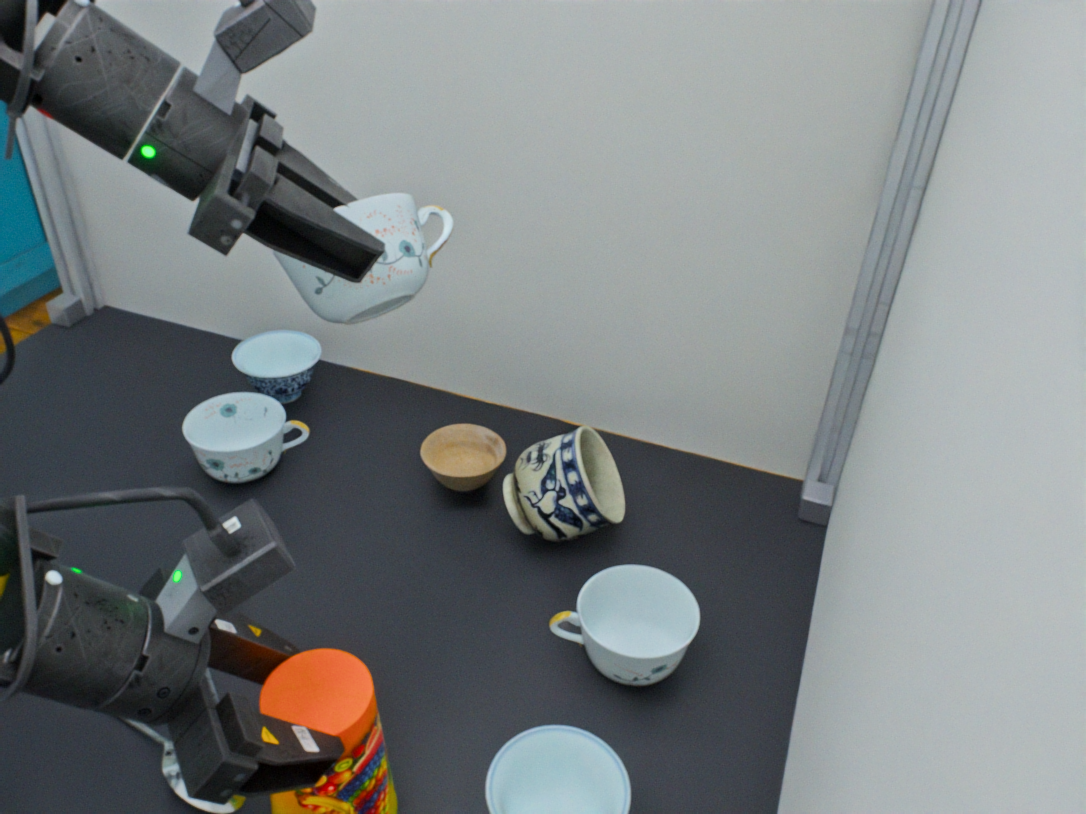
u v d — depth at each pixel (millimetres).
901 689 290
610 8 738
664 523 859
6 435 925
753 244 803
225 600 452
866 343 785
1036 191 274
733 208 792
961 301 370
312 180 514
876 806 283
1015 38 406
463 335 969
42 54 421
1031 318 239
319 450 926
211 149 458
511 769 603
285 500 864
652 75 755
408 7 796
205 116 455
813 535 854
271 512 850
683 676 719
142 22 898
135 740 654
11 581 433
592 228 849
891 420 527
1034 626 173
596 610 738
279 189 475
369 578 789
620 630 747
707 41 726
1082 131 234
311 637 735
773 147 753
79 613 420
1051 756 148
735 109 747
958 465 289
